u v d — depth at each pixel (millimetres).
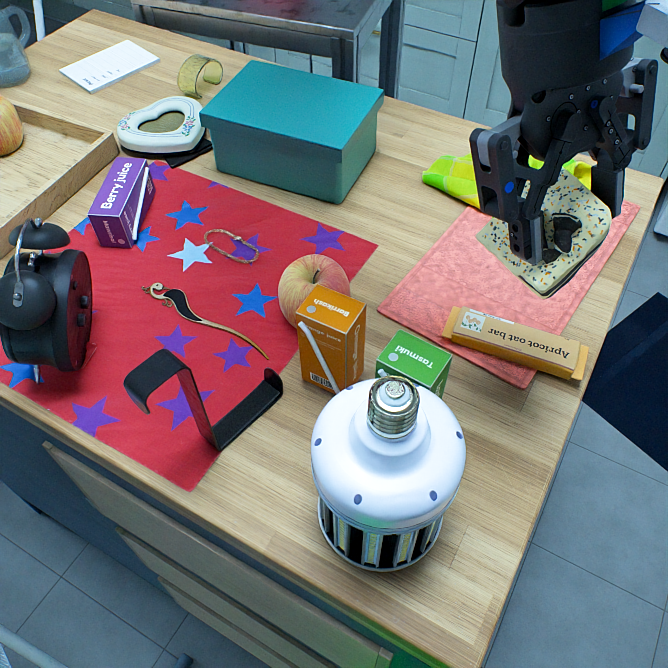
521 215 399
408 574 488
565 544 1402
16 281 497
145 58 972
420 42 2037
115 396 592
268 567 527
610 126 388
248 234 729
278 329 640
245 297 668
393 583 484
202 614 1087
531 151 390
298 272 602
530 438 560
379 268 693
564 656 1261
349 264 697
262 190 779
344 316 515
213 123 736
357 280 682
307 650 758
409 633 461
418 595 478
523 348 595
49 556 1399
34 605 1335
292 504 524
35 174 796
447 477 395
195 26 1058
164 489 534
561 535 1414
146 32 1036
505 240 456
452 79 2073
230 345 628
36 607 1332
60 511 1137
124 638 1292
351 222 741
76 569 1381
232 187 784
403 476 392
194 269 695
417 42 2042
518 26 339
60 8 2913
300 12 1003
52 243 537
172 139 802
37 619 1317
